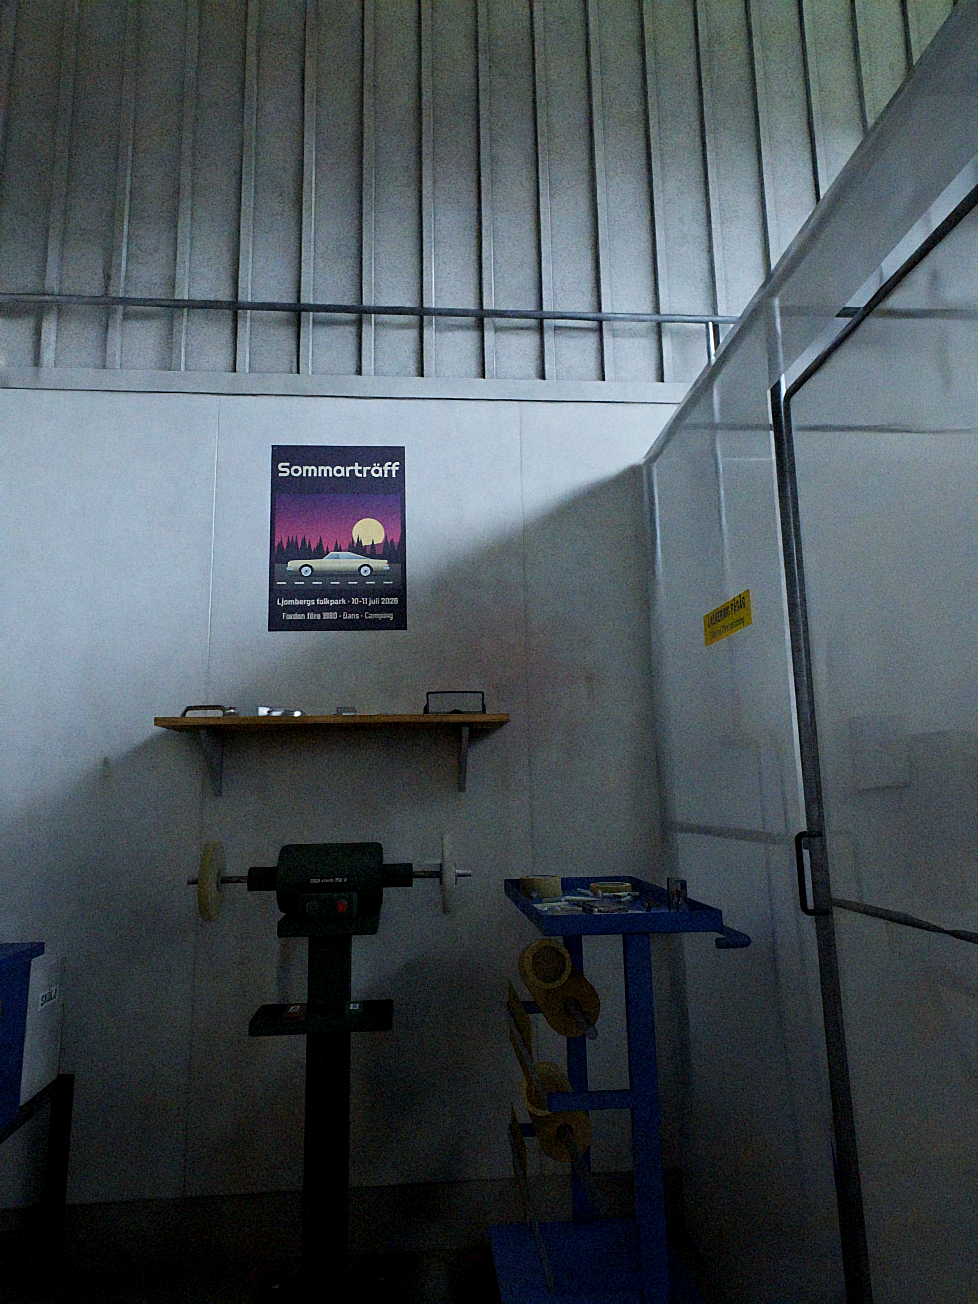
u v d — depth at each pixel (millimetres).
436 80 2982
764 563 1816
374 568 2625
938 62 1225
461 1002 2416
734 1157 1998
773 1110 1775
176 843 2431
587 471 2743
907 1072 1341
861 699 1467
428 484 2690
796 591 1699
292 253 2817
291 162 2877
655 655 2600
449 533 2666
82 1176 2261
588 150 2981
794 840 1664
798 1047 1658
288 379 2703
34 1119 2276
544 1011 1823
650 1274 1547
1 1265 2013
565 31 3062
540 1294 1890
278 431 2681
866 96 3095
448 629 2610
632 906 2019
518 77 3011
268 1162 2302
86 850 2408
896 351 1358
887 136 1345
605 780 2565
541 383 2773
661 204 2945
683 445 2343
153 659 2520
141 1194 2264
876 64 3145
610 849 2528
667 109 3038
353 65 2965
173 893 2406
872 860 1440
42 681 2483
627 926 1655
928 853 1270
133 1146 2283
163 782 2459
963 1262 1201
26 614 2514
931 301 1269
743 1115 1934
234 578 2584
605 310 2853
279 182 2860
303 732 2517
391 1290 2082
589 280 2889
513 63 3020
